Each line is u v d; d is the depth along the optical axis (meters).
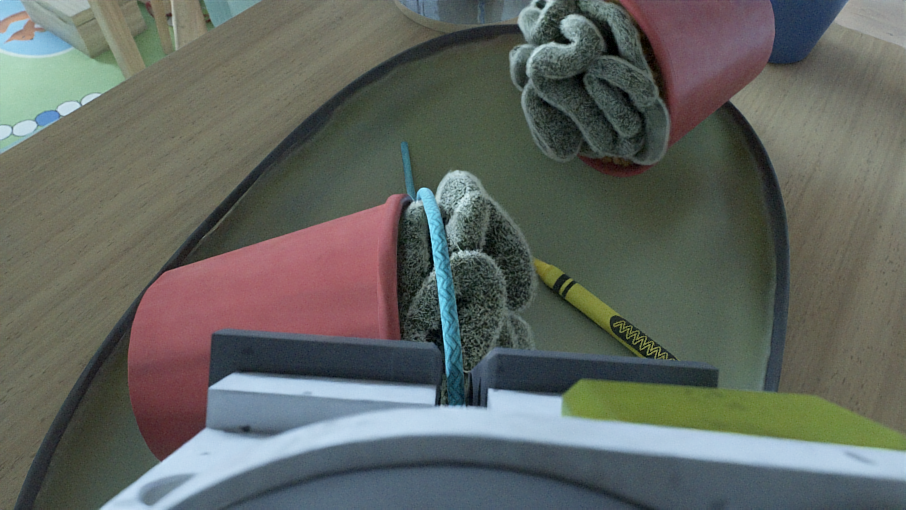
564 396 0.051
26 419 0.215
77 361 0.229
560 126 0.250
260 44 0.354
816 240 0.274
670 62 0.219
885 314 0.251
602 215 0.270
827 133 0.319
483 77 0.327
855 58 0.361
